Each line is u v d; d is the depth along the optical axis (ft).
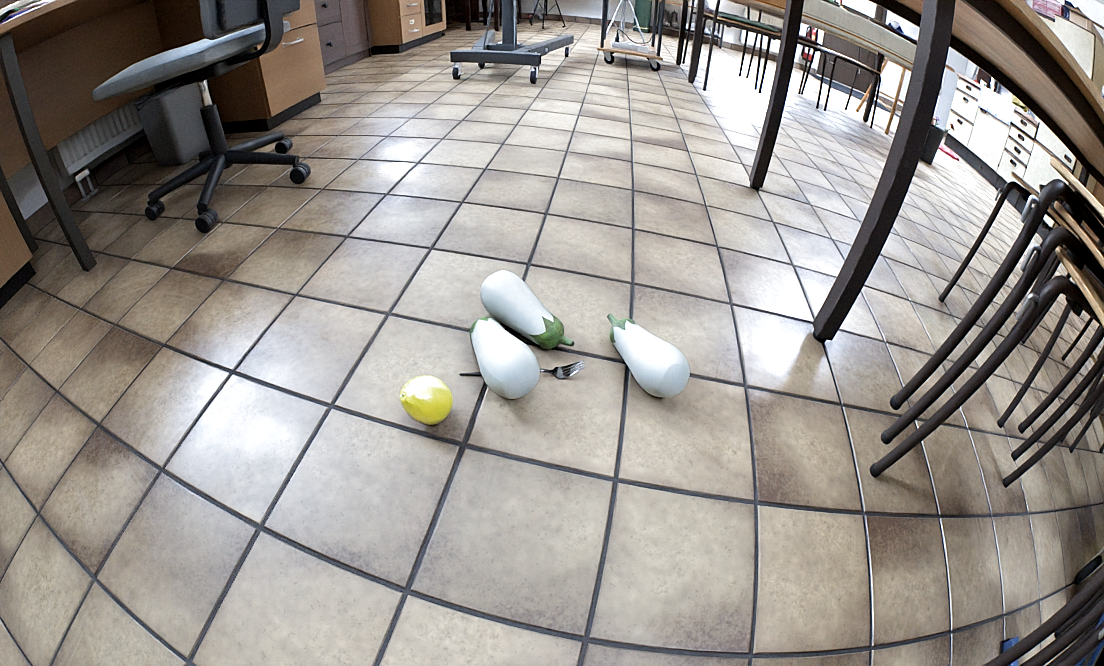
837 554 1.251
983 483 1.180
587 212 3.230
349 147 4.457
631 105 5.509
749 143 4.645
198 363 2.232
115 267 3.074
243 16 2.489
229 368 2.202
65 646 0.988
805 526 1.385
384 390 2.077
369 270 2.781
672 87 6.624
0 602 1.003
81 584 1.231
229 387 2.104
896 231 3.211
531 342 2.278
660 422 1.867
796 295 2.470
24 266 3.029
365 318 2.452
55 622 1.054
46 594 1.138
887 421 1.670
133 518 1.522
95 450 1.769
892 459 1.341
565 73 6.973
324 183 3.806
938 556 1.036
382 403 2.021
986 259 2.919
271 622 1.274
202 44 2.556
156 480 1.687
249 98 4.935
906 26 8.706
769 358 2.091
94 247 3.406
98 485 1.621
